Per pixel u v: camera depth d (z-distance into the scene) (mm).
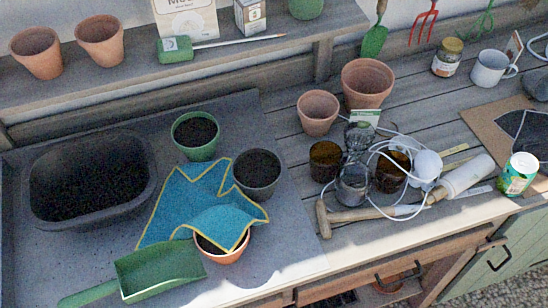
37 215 998
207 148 1112
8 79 904
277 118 1276
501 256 1416
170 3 866
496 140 1214
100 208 1089
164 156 1205
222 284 1004
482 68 1285
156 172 1045
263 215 1071
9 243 1045
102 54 878
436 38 1386
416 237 1063
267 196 1096
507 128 1234
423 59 1402
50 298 992
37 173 1071
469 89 1328
